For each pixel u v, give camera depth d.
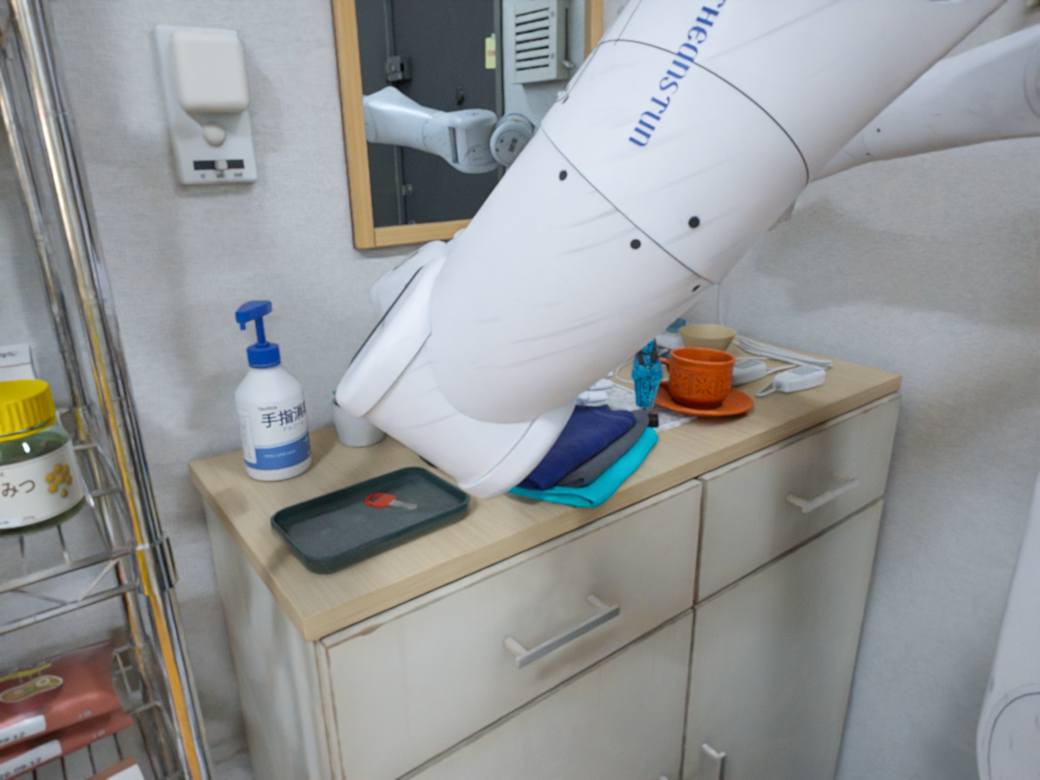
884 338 1.105
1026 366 0.958
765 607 0.975
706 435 0.862
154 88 0.708
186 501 0.836
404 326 0.298
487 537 0.649
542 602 0.692
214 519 0.798
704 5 0.220
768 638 1.006
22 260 0.680
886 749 1.261
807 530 0.992
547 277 0.255
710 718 0.964
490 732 0.695
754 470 0.865
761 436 0.871
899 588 1.175
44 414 0.467
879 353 1.117
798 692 1.119
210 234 0.775
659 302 0.259
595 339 0.267
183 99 0.686
